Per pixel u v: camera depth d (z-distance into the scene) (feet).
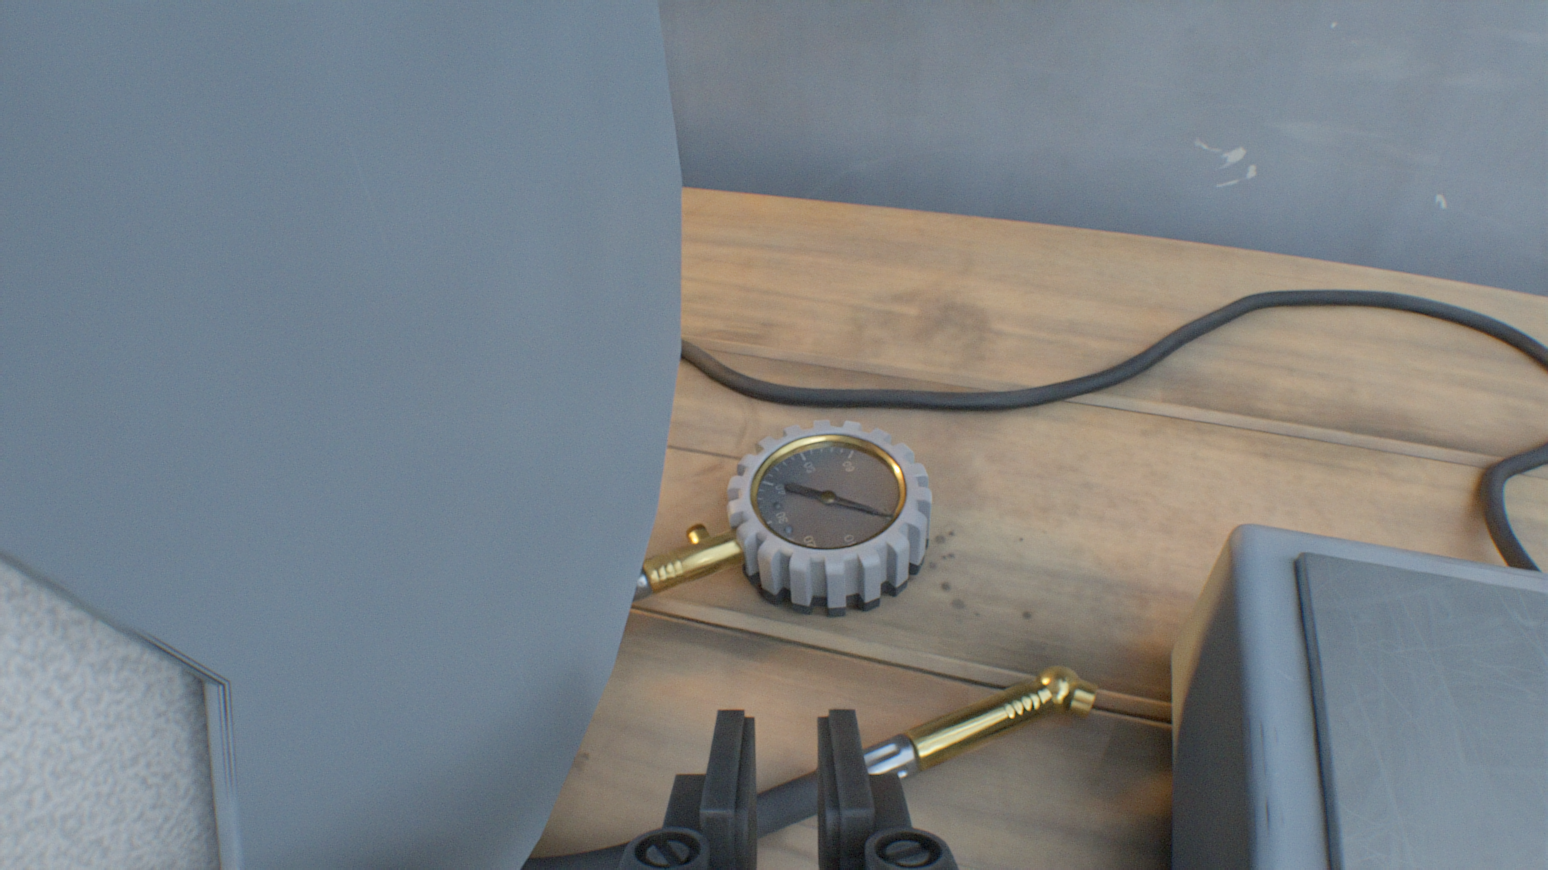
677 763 0.900
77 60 0.236
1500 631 0.656
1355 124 1.443
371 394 0.398
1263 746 0.625
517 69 0.465
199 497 0.312
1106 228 1.715
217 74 0.286
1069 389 1.251
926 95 1.639
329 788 0.409
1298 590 0.718
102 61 0.244
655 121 0.650
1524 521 1.062
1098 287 1.463
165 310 0.285
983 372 1.320
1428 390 1.249
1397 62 1.354
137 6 0.251
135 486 0.284
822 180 1.818
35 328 0.241
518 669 0.583
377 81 0.364
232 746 0.345
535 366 0.539
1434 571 0.722
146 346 0.280
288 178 0.328
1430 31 1.306
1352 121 1.441
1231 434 1.202
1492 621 0.663
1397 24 1.316
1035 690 0.878
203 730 0.375
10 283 0.230
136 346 0.276
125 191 0.262
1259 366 1.302
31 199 0.232
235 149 0.301
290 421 0.351
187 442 0.303
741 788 0.456
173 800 0.361
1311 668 0.659
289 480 0.356
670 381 0.771
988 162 1.693
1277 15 1.369
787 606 1.033
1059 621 1.001
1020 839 0.827
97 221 0.254
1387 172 1.478
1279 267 1.488
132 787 0.339
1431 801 0.564
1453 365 1.287
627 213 0.630
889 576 0.999
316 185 0.343
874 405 1.264
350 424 0.387
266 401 0.337
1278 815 0.586
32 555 0.250
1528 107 1.325
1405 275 1.462
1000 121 1.632
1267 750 0.622
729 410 1.285
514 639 0.570
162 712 0.351
